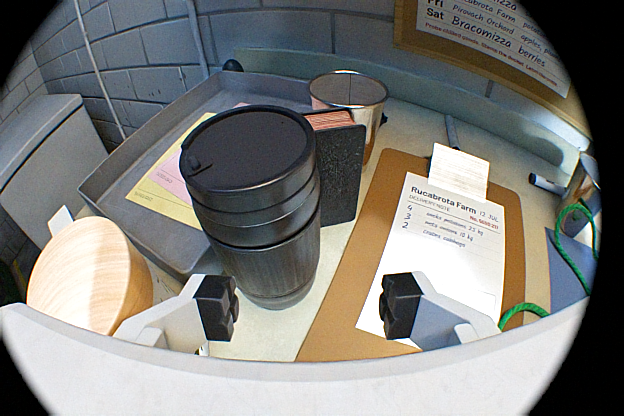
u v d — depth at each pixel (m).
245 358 0.230
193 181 0.139
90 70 0.903
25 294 1.220
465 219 0.294
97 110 1.140
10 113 1.094
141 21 0.600
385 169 0.355
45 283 0.128
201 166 0.143
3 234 1.280
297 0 0.421
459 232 0.284
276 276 0.189
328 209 0.289
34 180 0.823
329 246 0.296
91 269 0.134
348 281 0.267
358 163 0.247
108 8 0.592
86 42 0.739
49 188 0.913
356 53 0.461
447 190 0.323
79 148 1.012
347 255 0.284
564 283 0.216
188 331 0.080
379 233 0.297
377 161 0.370
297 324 0.248
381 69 0.443
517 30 0.240
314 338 0.235
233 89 0.514
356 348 0.225
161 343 0.063
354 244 0.292
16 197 0.745
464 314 0.063
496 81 0.334
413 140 0.395
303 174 0.142
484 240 0.273
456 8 0.283
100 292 0.125
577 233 0.239
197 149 0.156
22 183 0.762
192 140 0.160
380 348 0.222
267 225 0.149
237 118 0.172
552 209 0.290
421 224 0.296
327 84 0.322
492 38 0.283
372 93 0.313
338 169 0.249
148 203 0.349
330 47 0.478
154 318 0.069
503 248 0.262
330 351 0.226
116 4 0.567
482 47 0.307
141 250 0.281
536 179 0.312
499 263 0.252
